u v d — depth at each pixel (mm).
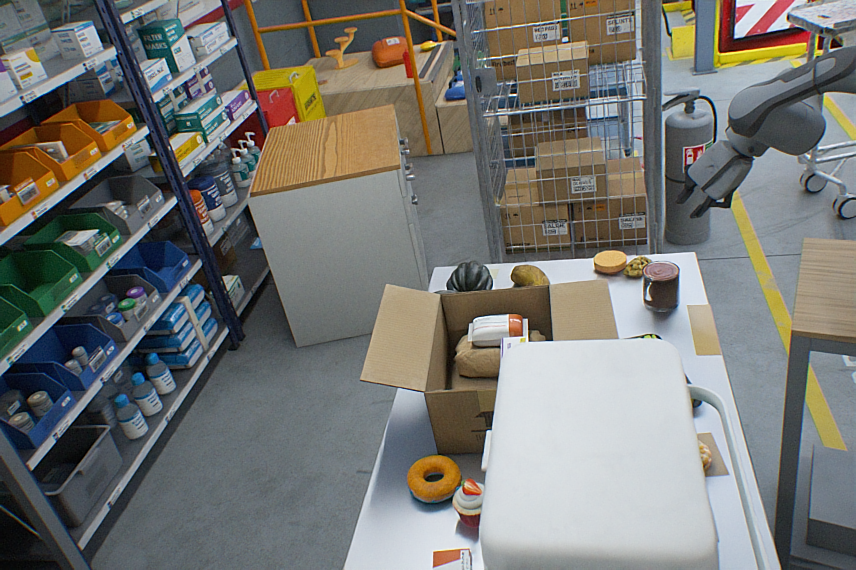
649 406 938
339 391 2997
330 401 2953
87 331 2569
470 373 1545
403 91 4784
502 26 3010
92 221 2632
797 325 1551
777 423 2476
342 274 3139
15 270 2446
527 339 1439
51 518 2065
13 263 2440
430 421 1348
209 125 3292
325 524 2426
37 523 2046
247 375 3199
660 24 2500
